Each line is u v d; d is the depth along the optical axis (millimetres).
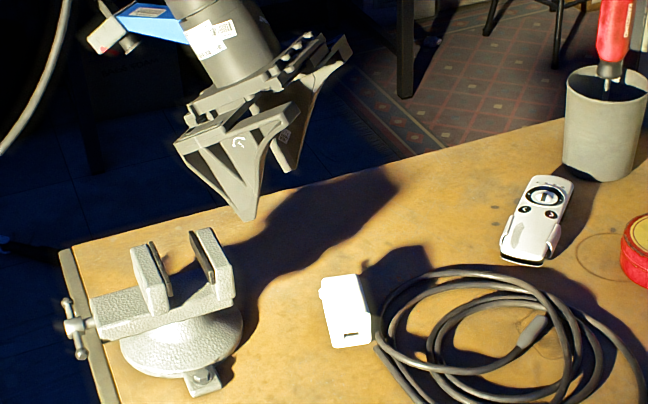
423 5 3387
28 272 2249
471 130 2721
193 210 2442
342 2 3164
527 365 744
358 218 919
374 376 740
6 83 2672
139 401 727
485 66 3060
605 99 940
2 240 2290
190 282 767
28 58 2732
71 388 1923
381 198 946
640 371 725
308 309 809
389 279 839
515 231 858
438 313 799
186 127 2807
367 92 2940
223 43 653
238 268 860
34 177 2604
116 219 2421
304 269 856
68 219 2428
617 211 913
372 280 839
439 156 1009
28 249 2272
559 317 789
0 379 1952
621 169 950
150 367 745
